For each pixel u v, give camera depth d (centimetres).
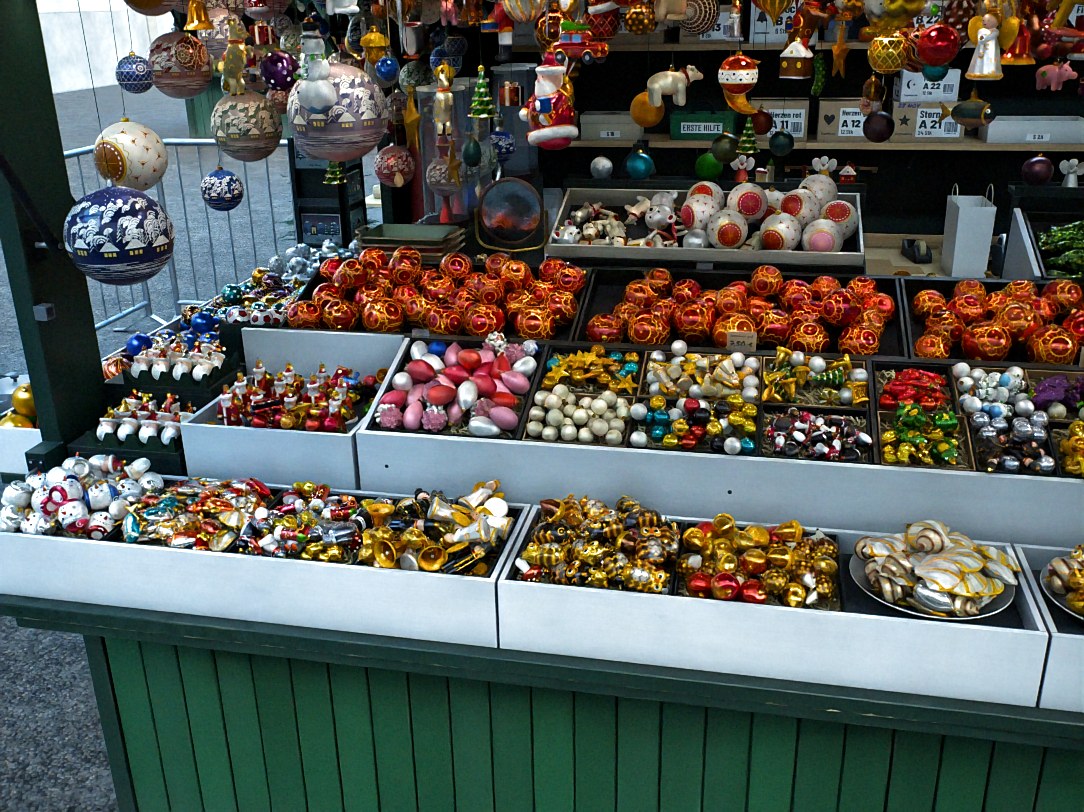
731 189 222.2
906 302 188.4
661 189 225.3
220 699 198.2
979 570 143.5
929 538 140.8
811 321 184.1
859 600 145.7
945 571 135.6
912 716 136.4
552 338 195.3
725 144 206.7
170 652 195.9
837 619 136.3
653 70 375.5
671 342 191.2
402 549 150.9
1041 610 136.3
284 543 156.0
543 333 188.9
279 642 154.3
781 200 205.1
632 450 162.5
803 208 201.1
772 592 139.2
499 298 195.5
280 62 179.6
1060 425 160.8
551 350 186.0
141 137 190.4
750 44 344.2
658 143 361.8
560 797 188.8
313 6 317.1
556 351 187.1
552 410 166.8
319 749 196.9
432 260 214.4
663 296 192.8
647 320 184.3
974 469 154.0
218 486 171.9
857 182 222.1
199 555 154.6
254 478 171.6
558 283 198.1
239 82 159.4
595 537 147.1
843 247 205.3
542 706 182.4
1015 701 135.2
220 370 194.9
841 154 372.4
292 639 153.5
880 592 142.6
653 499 164.2
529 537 157.7
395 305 196.1
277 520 158.2
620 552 146.1
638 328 184.6
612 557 145.3
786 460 157.9
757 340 184.0
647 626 142.8
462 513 164.0
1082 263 188.8
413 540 149.6
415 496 161.3
